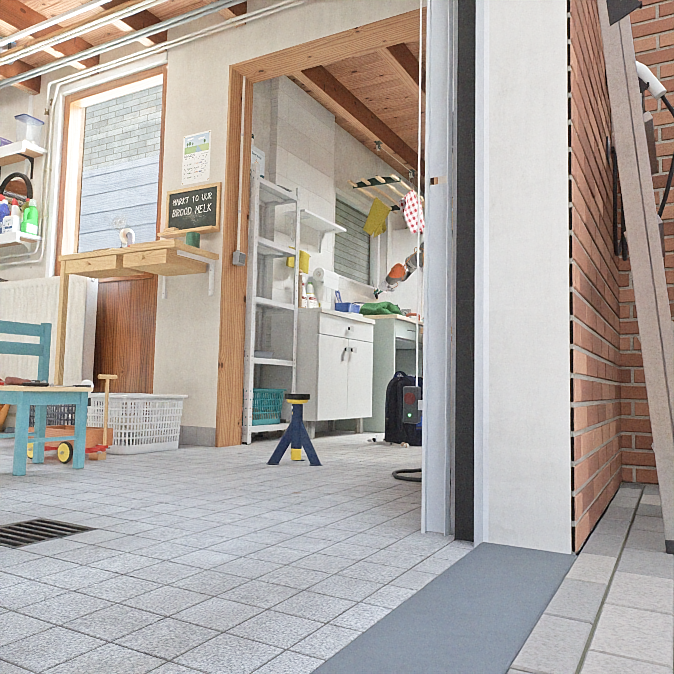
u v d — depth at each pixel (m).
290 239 4.348
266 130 4.227
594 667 0.759
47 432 2.621
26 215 4.089
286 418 4.008
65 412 3.062
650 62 2.412
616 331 2.278
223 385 3.357
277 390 3.783
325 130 4.826
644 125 1.405
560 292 1.342
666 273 2.325
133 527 1.439
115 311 3.844
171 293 3.562
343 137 5.218
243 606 0.942
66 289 3.532
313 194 4.645
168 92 3.708
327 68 4.230
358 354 4.415
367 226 5.417
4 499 1.740
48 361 2.554
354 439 4.003
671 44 2.381
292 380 3.914
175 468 2.452
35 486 1.966
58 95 4.207
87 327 3.755
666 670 0.755
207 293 3.428
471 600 0.991
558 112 1.376
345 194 5.399
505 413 1.379
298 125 4.478
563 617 0.931
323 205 4.775
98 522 1.482
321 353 3.955
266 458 2.855
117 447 2.859
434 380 1.494
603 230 1.900
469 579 1.100
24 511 1.588
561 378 1.327
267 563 1.172
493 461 1.383
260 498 1.843
